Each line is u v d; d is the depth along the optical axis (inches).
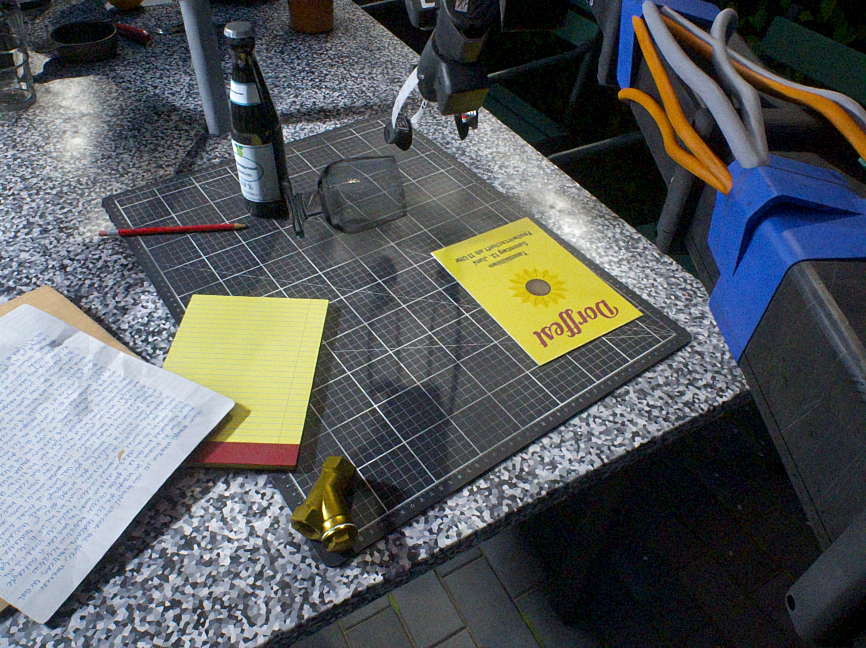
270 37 49.24
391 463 23.04
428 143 38.82
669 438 25.11
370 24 51.75
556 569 50.80
